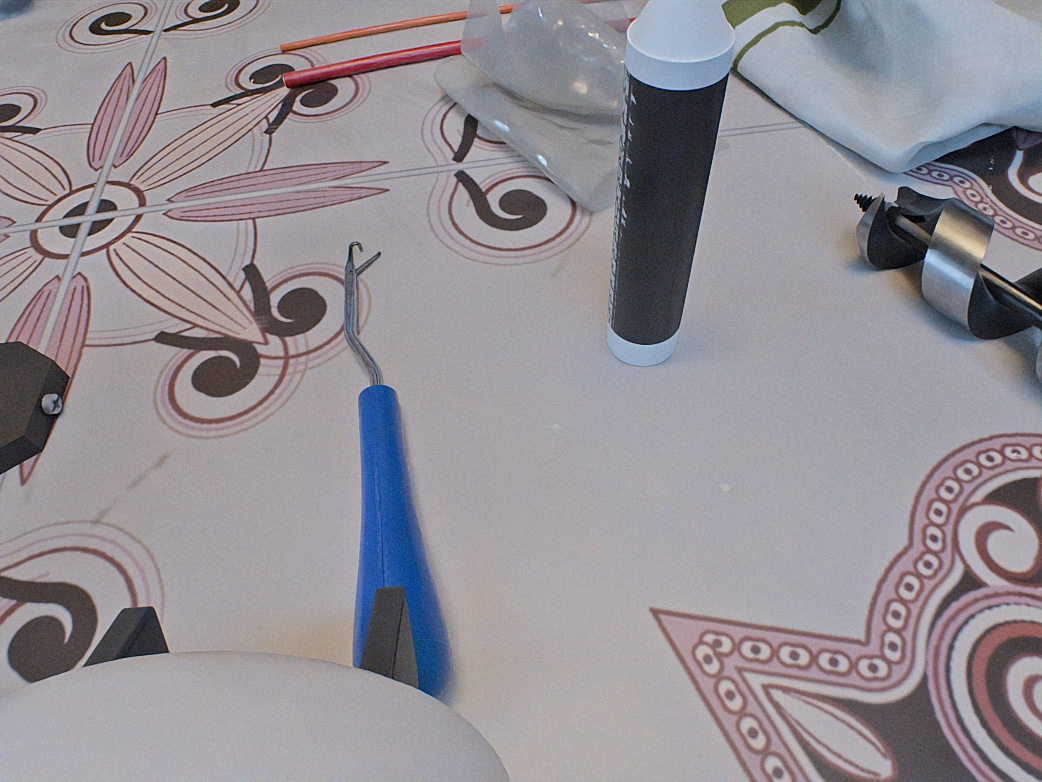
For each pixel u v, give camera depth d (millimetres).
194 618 175
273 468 199
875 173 259
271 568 182
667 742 153
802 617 167
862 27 301
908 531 178
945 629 163
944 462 188
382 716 70
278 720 65
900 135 251
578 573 176
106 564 185
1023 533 175
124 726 62
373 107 302
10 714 67
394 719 70
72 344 232
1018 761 146
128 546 187
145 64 337
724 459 193
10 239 266
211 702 66
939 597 167
